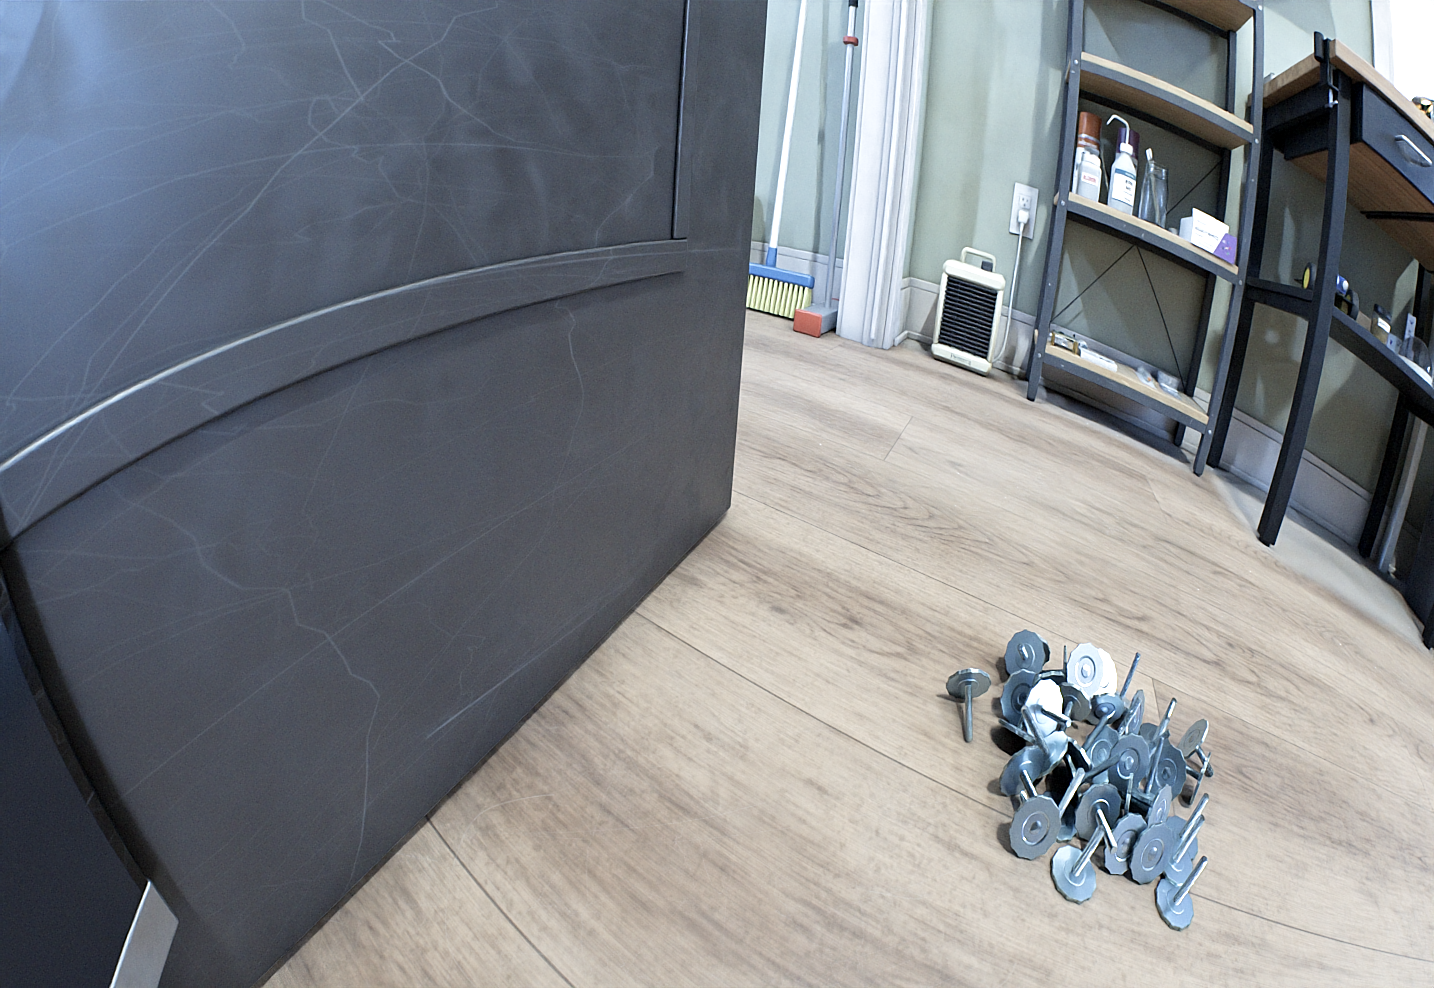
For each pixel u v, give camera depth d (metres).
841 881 0.276
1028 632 0.404
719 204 0.419
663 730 0.357
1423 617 0.446
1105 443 0.992
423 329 0.209
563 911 0.248
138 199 0.086
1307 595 0.542
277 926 0.172
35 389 0.063
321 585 0.188
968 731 0.359
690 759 0.340
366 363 0.190
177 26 0.077
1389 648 0.400
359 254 0.174
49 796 0.058
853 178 1.245
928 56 1.208
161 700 0.120
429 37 0.169
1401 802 0.186
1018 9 1.046
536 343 0.280
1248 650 0.435
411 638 0.241
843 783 0.331
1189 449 1.087
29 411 0.061
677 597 0.473
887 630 0.459
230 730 0.151
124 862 0.088
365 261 0.177
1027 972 0.220
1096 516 0.688
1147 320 1.100
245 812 0.157
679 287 0.397
